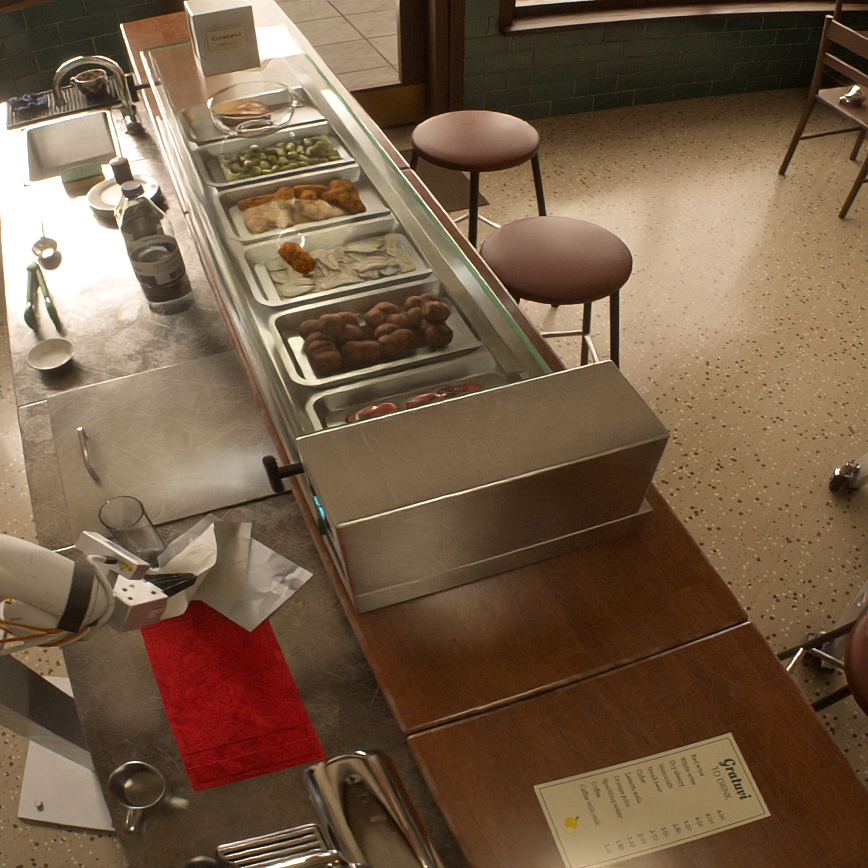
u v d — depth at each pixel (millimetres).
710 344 2774
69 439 1392
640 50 3547
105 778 1019
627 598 1024
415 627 998
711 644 981
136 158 1975
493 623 1002
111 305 1620
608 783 868
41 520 1290
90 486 1329
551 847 820
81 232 1779
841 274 3030
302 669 1138
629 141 3604
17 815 1728
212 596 1199
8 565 817
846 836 811
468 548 950
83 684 1110
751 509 2345
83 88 2148
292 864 653
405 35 3250
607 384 932
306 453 867
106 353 1533
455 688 947
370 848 643
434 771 880
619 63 3578
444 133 2281
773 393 2634
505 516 912
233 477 1345
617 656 973
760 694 936
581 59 3497
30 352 1503
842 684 1987
